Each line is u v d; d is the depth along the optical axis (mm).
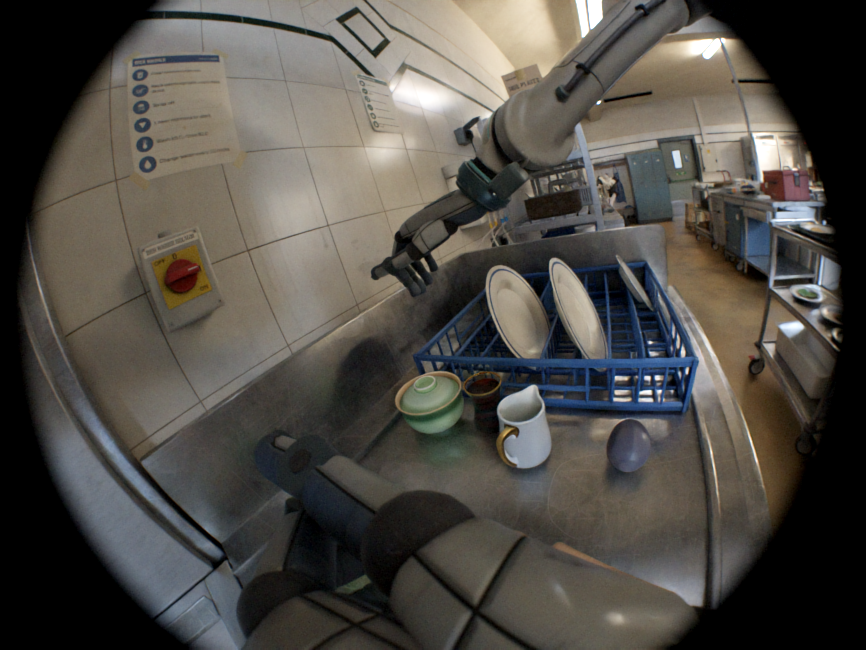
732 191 1817
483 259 929
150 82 215
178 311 277
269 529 306
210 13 250
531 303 581
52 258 143
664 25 96
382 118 713
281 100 451
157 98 237
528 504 273
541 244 795
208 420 312
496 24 1766
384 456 430
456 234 1029
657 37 109
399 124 776
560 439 351
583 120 5446
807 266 1044
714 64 1790
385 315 639
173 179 301
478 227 1195
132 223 253
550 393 452
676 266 2638
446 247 965
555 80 167
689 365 260
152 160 262
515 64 2688
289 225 496
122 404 231
